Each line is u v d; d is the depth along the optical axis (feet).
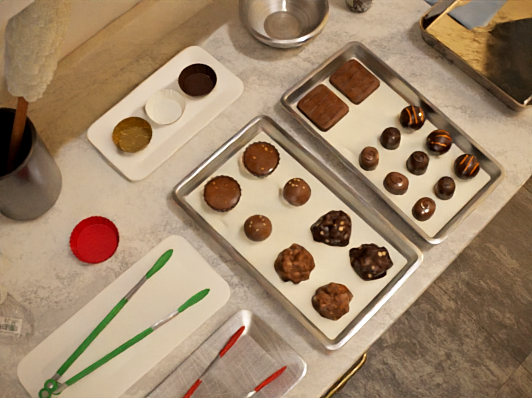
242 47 3.249
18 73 2.309
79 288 2.786
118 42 3.020
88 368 2.566
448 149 2.976
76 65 2.911
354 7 3.295
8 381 2.631
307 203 2.930
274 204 2.926
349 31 3.296
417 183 2.974
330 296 2.726
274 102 3.134
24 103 2.491
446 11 3.331
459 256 5.982
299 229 2.884
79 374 2.557
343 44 3.265
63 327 2.696
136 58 3.218
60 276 2.804
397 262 2.834
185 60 3.184
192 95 3.121
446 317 5.770
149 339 2.695
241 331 2.690
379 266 2.756
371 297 2.776
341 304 2.692
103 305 2.739
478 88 3.186
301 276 2.773
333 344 2.637
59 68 2.885
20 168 2.517
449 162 3.016
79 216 2.907
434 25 3.301
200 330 2.729
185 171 2.995
